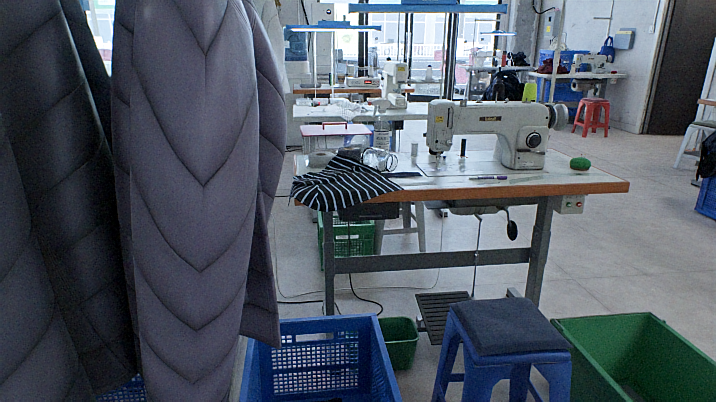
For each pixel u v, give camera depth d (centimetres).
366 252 263.7
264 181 87.6
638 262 278.2
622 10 665.3
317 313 225.3
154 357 58.1
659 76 616.8
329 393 167.8
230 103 49.8
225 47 50.3
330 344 161.0
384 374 136.5
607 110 615.1
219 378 61.3
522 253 214.6
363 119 310.1
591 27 735.6
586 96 717.9
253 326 88.6
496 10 190.1
